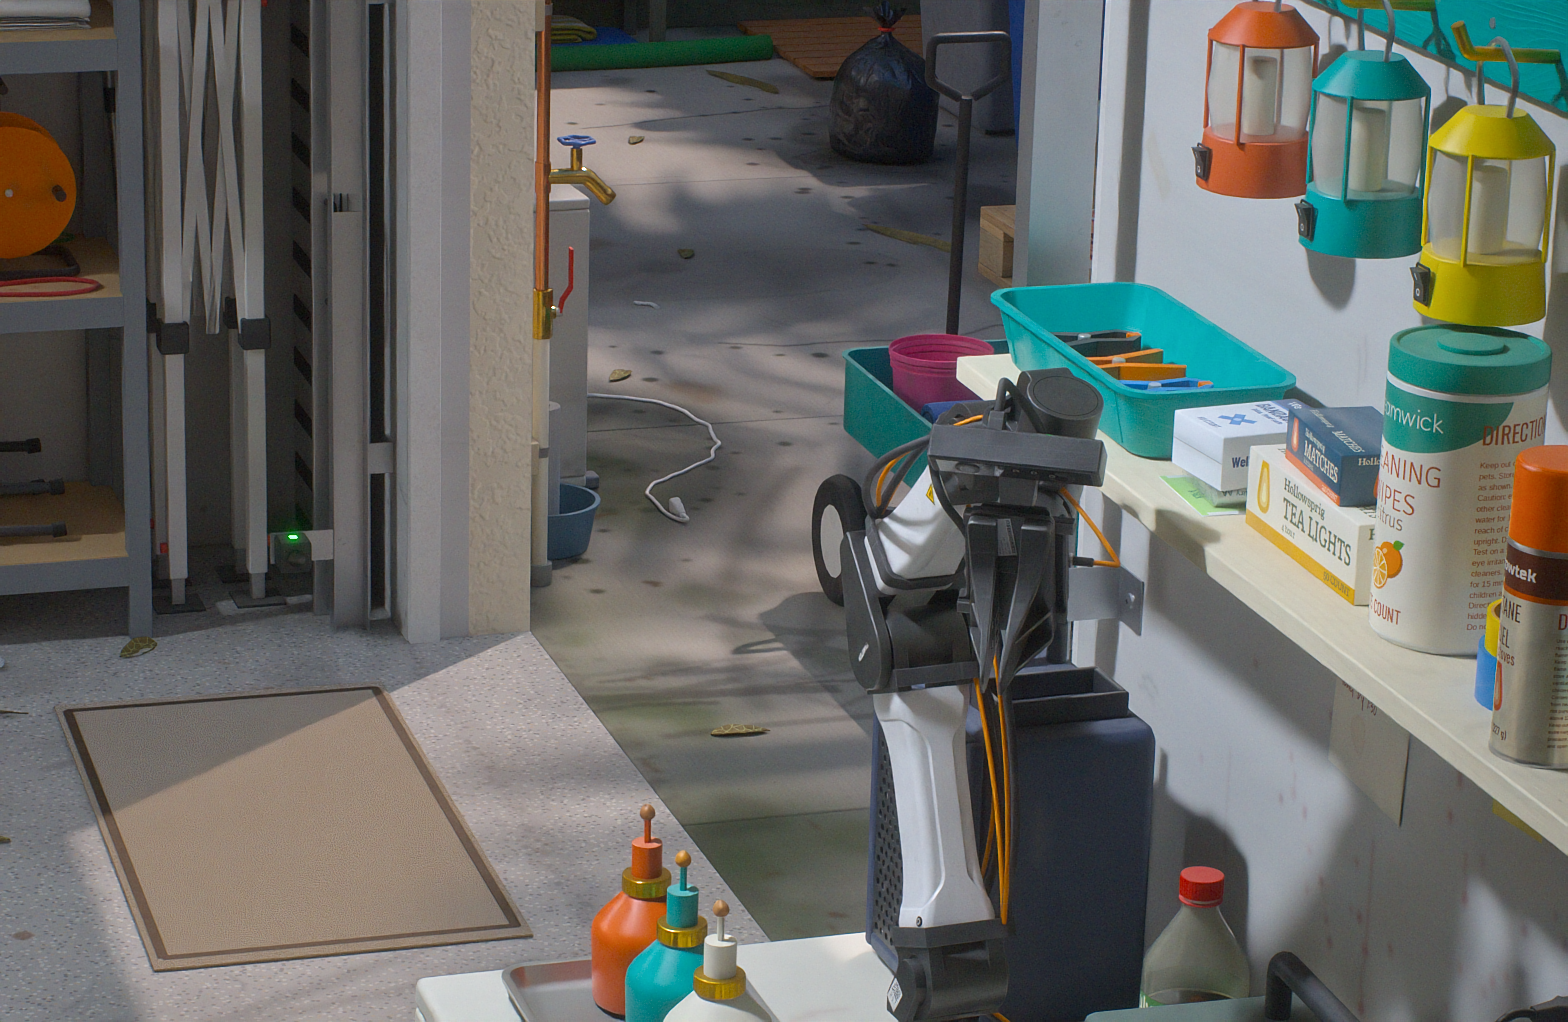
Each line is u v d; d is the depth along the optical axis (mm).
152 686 6364
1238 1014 3091
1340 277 3230
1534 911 2994
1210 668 3527
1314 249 3023
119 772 6005
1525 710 2618
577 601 6797
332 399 6501
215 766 6037
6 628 6598
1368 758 3240
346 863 5704
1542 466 2576
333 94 6383
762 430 7757
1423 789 3153
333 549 6577
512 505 6579
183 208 6837
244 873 5661
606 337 8351
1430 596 2813
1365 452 2934
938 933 3279
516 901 5608
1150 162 3575
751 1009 3297
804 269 8916
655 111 10390
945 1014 3303
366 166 6400
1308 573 2985
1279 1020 3082
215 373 6939
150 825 5816
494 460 6547
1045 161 3558
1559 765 2623
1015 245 3607
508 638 6616
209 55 6595
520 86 6374
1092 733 3411
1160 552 3614
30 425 6869
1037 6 3518
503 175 6409
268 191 6872
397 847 5763
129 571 6526
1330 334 3254
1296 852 3384
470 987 3549
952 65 10316
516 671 6471
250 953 5408
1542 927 2984
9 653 6488
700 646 6604
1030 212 3568
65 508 6739
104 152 6695
